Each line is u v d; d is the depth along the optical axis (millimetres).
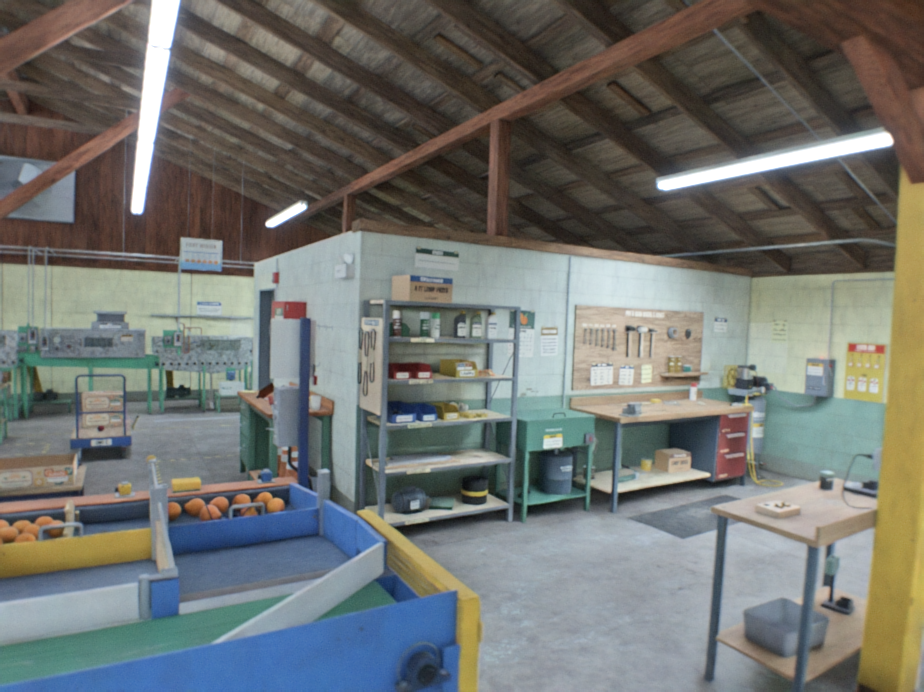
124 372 10502
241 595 1510
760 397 6726
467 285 5168
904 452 2465
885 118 2240
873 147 4414
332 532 2042
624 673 2844
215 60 6657
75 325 10056
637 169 6051
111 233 10284
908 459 2450
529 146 6403
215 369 9914
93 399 6848
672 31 3577
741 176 5604
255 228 11564
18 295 9590
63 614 1252
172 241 10809
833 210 5555
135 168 10407
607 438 6161
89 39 6629
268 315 8073
